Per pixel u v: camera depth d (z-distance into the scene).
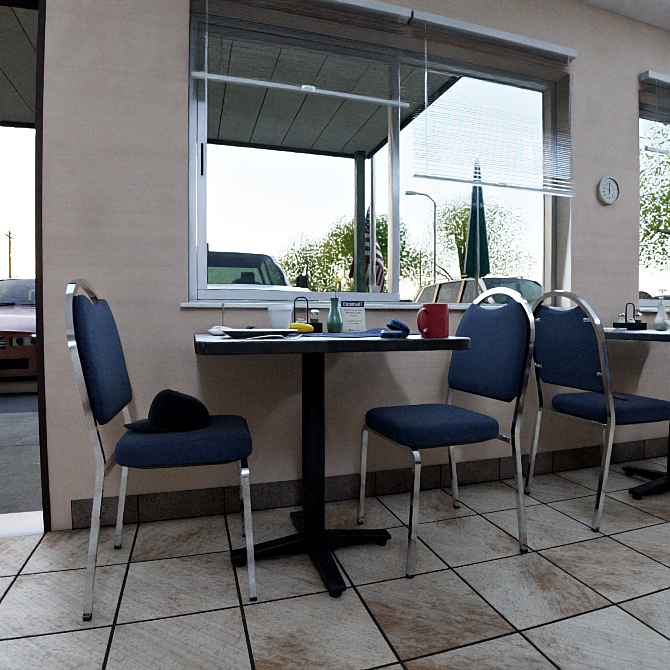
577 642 1.106
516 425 1.527
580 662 1.037
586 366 1.789
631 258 2.520
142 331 1.782
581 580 1.384
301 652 1.089
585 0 2.350
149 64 1.750
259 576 1.428
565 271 2.428
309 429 1.519
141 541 1.645
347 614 1.239
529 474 2.100
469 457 2.246
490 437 1.523
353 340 1.187
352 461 2.063
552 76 2.393
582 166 2.394
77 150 1.687
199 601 1.291
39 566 1.451
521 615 1.222
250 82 1.826
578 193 2.391
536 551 1.577
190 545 1.623
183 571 1.449
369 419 1.690
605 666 1.020
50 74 1.648
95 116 1.701
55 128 1.662
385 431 1.563
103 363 1.262
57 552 1.546
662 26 2.532
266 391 1.936
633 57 2.485
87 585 1.183
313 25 1.992
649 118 2.686
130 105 1.736
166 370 1.814
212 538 1.680
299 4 1.915
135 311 1.772
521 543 1.565
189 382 1.842
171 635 1.142
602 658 1.046
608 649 1.076
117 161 1.731
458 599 1.303
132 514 1.786
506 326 1.612
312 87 1.877
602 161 2.435
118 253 1.745
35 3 1.735
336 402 2.030
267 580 1.405
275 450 1.956
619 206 2.481
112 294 1.745
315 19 1.949
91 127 1.698
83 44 1.676
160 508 1.817
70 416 1.715
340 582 1.323
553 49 2.243
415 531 1.413
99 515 1.186
